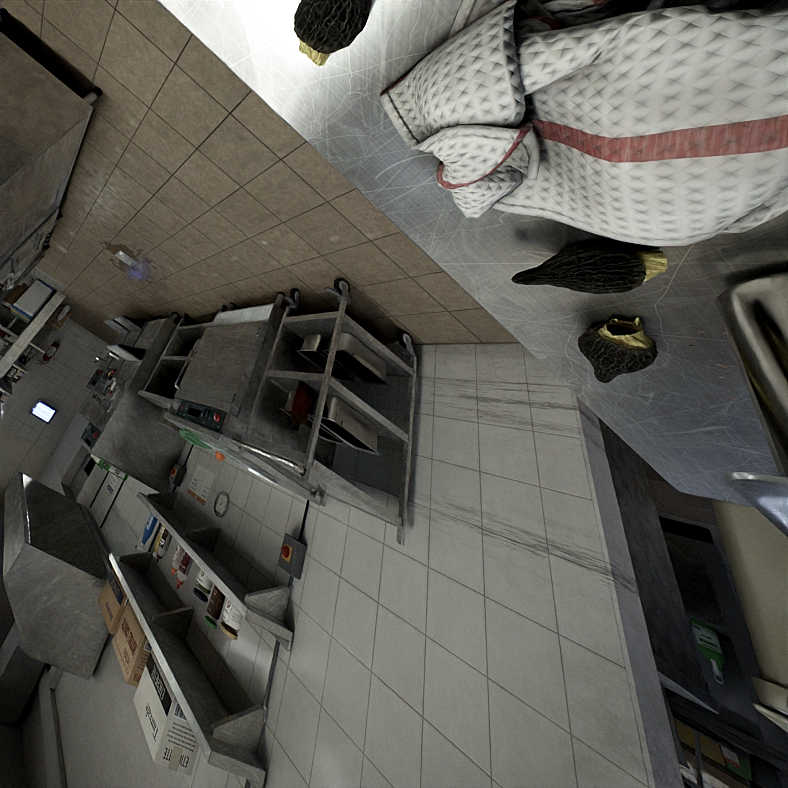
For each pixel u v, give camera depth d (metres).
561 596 1.076
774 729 1.597
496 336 1.643
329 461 1.864
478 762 1.006
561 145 0.147
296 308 2.081
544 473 1.274
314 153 1.336
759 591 1.027
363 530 1.616
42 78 1.446
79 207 2.755
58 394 6.791
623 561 1.088
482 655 1.122
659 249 0.201
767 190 0.110
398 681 1.228
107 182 2.245
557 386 1.402
